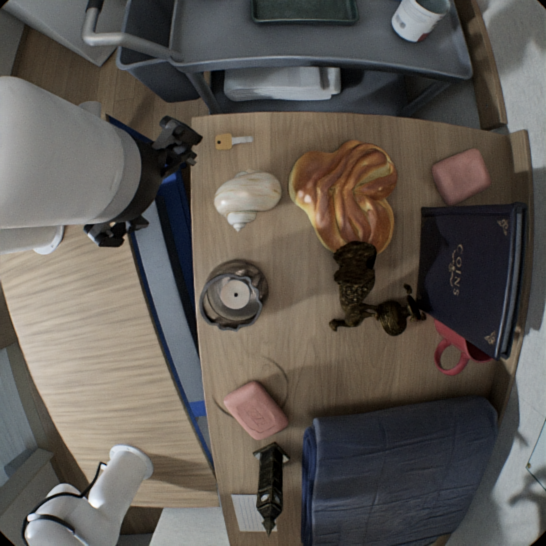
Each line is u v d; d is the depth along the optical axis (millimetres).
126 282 638
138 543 1482
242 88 719
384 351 456
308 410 472
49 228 586
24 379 1429
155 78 581
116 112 1223
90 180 155
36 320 658
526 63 308
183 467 706
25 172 101
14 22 980
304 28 442
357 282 340
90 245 629
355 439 388
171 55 431
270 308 449
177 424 685
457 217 319
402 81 740
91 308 649
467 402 414
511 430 391
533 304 381
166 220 1106
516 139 376
